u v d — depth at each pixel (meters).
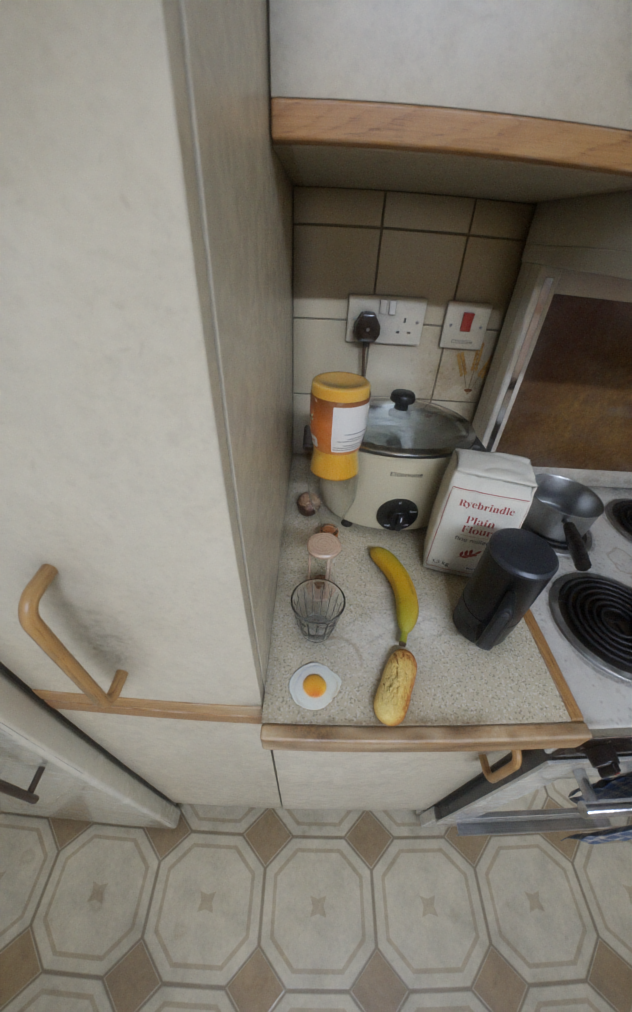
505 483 0.451
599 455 0.755
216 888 0.848
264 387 0.330
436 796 0.764
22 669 0.369
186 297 0.138
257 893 0.845
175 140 0.107
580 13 0.223
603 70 0.241
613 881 0.859
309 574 0.518
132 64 0.095
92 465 0.192
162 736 0.499
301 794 0.750
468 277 0.598
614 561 0.620
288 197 0.466
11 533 0.228
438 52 0.241
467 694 0.416
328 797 0.769
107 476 0.196
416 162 0.328
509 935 0.785
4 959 0.715
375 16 0.230
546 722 0.391
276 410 0.446
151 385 0.162
